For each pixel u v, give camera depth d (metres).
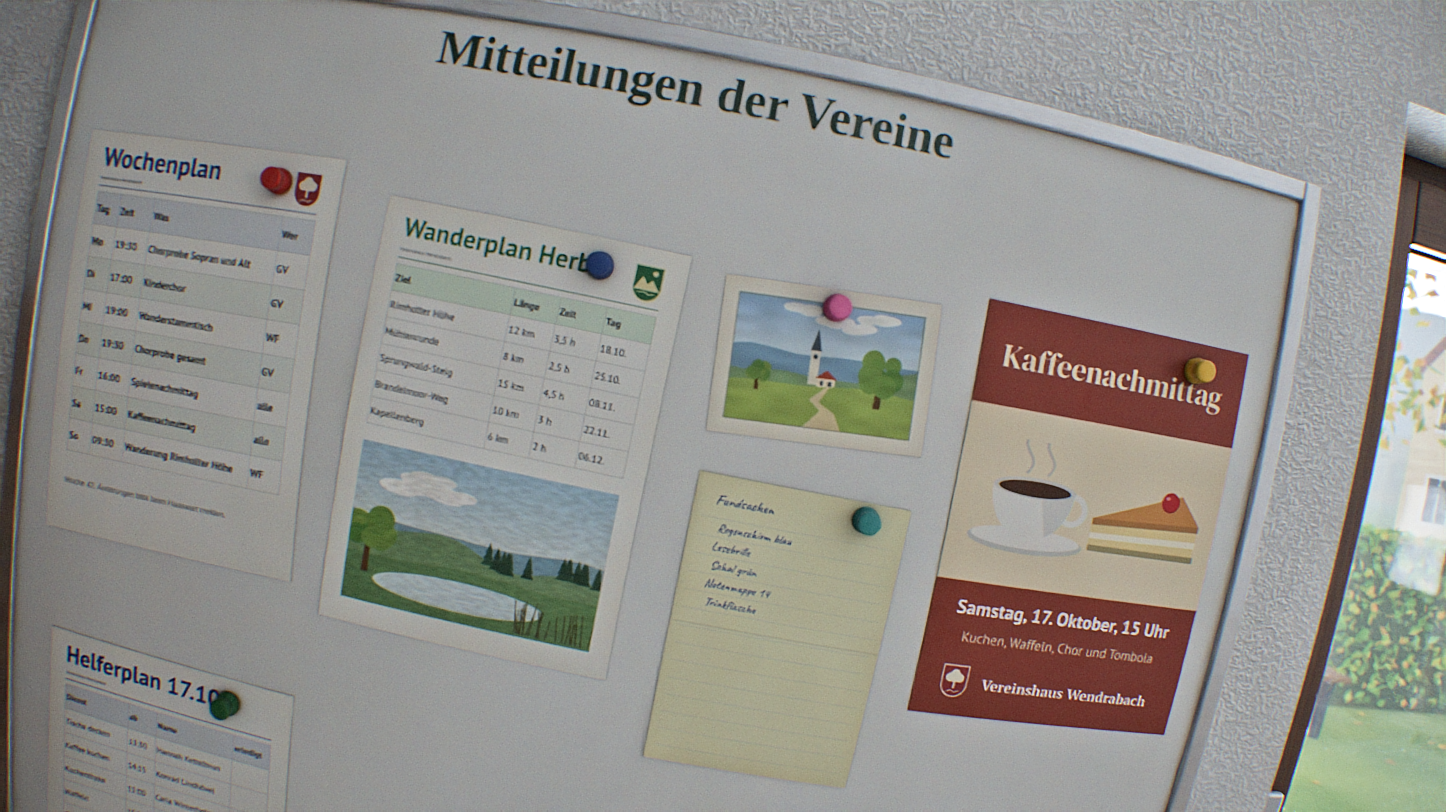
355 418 0.597
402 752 0.614
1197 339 0.629
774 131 0.602
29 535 0.587
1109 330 0.624
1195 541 0.638
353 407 0.596
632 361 0.606
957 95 0.603
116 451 0.587
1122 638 0.639
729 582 0.619
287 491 0.597
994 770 0.640
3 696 0.588
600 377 0.605
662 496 0.613
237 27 0.575
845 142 0.606
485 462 0.604
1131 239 0.621
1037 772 0.643
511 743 0.618
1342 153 0.640
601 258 0.584
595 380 0.605
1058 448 0.627
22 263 0.586
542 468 0.607
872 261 0.612
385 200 0.590
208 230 0.582
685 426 0.611
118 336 0.582
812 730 0.629
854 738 0.631
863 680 0.629
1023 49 0.620
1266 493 0.635
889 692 0.631
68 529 0.588
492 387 0.601
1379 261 0.647
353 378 0.596
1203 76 0.629
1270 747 0.668
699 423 0.612
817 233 0.608
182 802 0.606
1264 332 0.632
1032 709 0.638
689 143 0.600
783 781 0.631
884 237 0.611
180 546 0.594
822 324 0.612
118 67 0.570
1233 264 0.627
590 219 0.599
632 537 0.613
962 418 0.622
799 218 0.607
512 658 0.613
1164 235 0.623
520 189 0.595
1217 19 0.627
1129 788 0.649
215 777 0.606
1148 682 0.643
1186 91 0.629
